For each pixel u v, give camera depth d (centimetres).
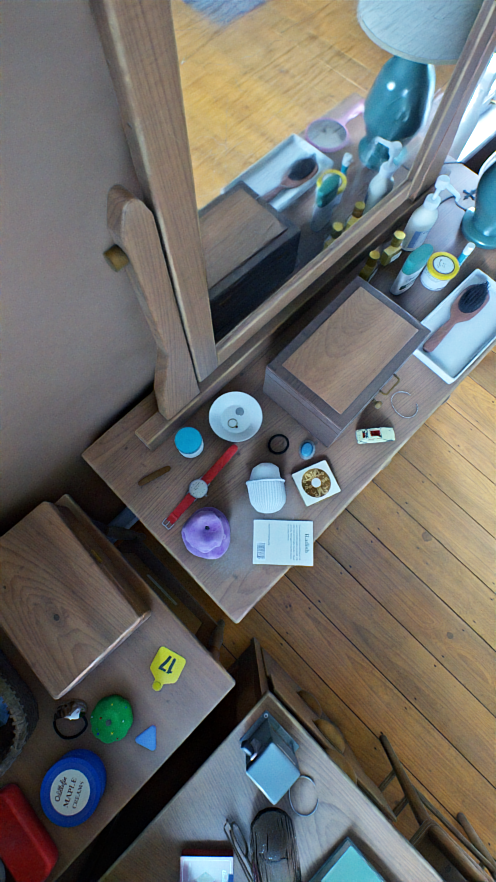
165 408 73.4
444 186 80.6
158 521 79.1
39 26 31.7
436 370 86.9
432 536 157.2
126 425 84.2
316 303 92.4
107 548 82.9
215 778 71.9
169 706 75.4
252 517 79.3
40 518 74.6
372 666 144.6
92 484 107.0
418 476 163.2
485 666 144.7
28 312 51.6
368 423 84.7
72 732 74.0
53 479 88.8
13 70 32.6
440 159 86.4
